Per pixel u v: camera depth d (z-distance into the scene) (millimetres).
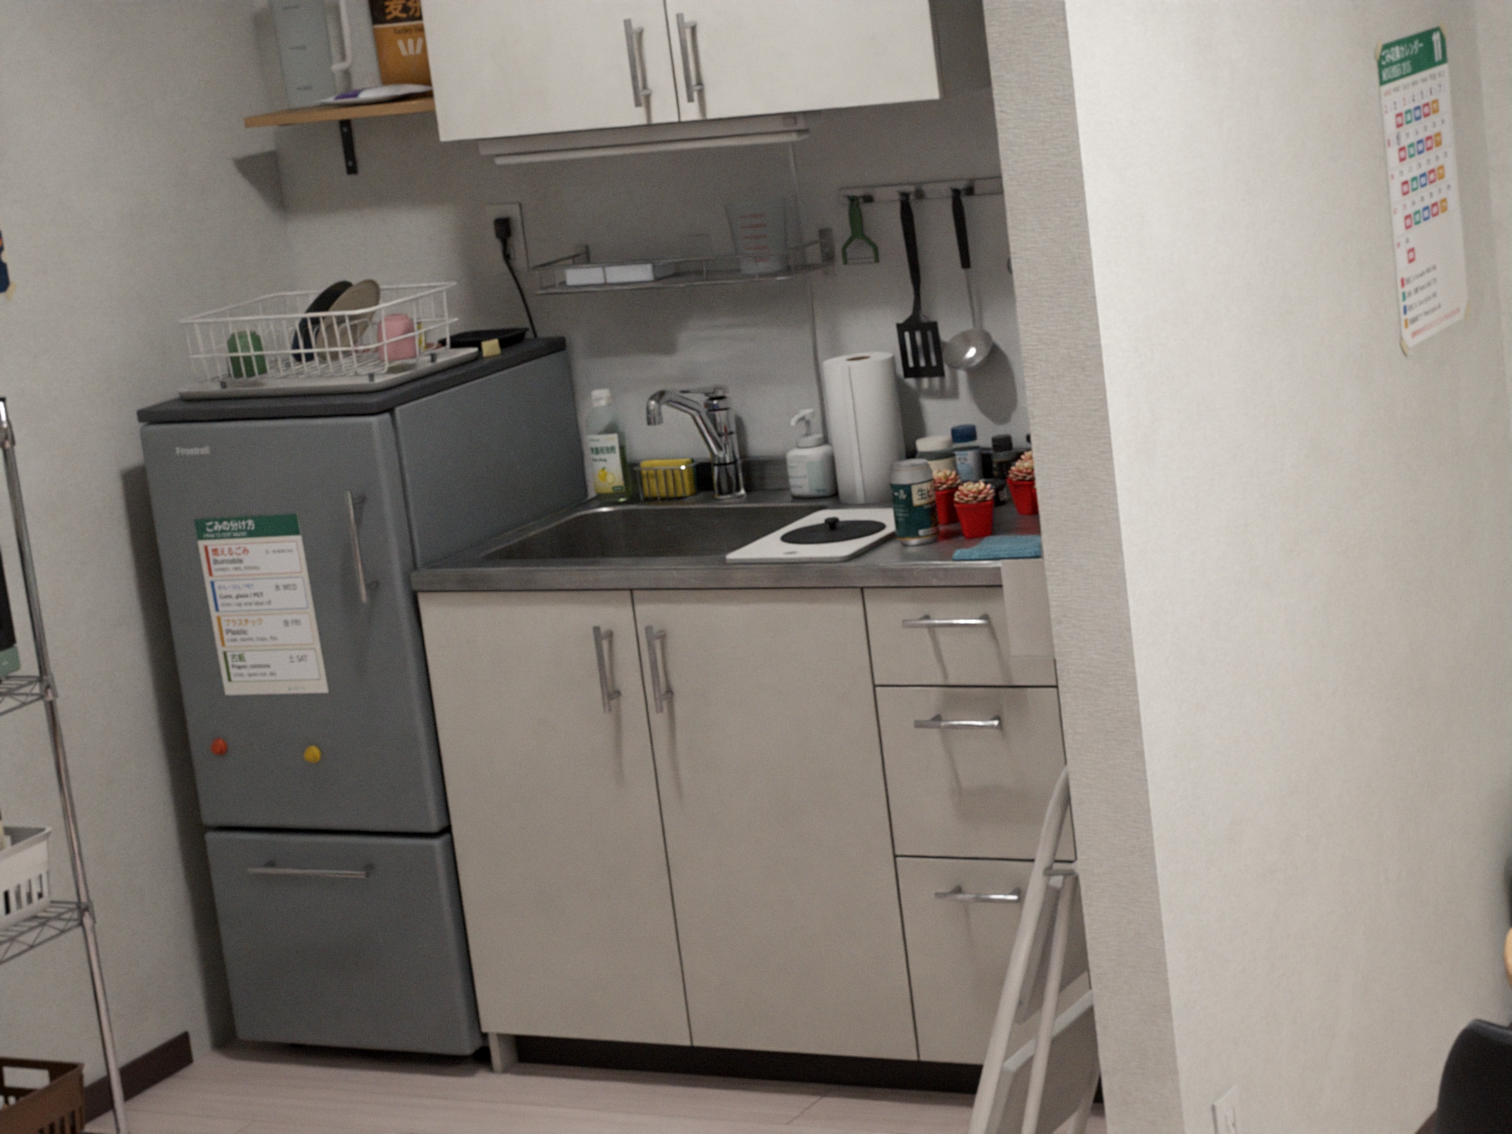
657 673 5341
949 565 5092
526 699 5519
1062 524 4033
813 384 5813
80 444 5769
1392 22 4822
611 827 5498
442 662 5582
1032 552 5048
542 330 6052
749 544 5799
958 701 5146
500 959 5664
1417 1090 4863
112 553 5836
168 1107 5784
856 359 5679
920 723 5135
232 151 6127
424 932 5701
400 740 5633
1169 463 4123
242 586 5713
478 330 6039
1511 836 5245
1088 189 3930
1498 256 5209
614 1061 5690
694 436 5947
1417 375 4897
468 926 5680
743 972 5442
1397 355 4825
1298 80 4505
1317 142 4563
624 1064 5681
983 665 5112
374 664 5623
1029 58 3918
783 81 5319
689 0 5364
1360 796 4677
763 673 5297
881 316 5722
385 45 6000
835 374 5622
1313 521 4535
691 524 5846
